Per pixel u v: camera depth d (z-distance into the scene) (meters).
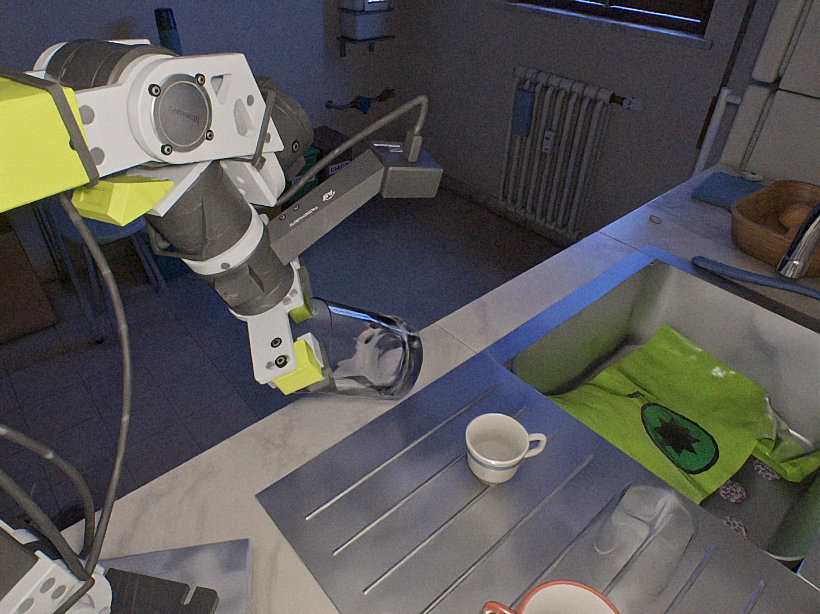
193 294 2.280
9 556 0.248
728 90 1.213
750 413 0.798
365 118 3.077
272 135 0.313
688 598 0.455
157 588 0.431
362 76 2.925
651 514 0.519
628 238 0.948
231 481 0.542
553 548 0.490
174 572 0.451
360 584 0.461
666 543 0.495
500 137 2.694
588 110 2.156
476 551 0.487
